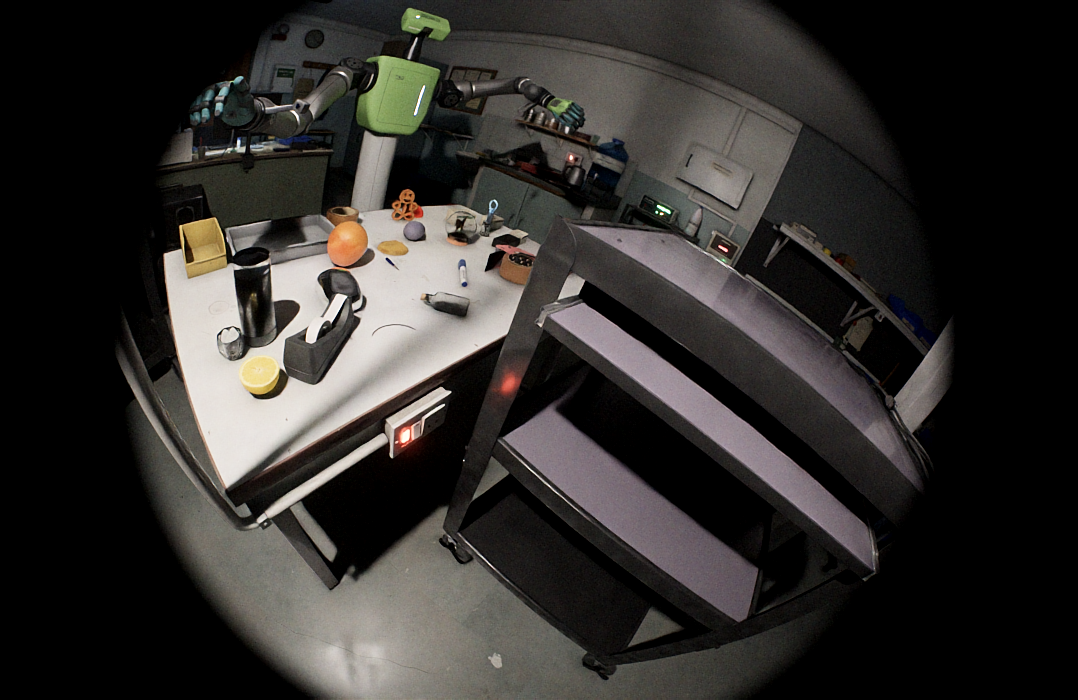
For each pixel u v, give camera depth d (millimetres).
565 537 937
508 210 2642
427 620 725
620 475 607
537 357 2013
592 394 785
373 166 1089
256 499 297
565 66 2381
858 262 1733
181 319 368
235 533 644
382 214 1026
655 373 362
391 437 477
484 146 3113
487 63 2711
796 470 300
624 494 571
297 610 575
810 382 289
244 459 282
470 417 1467
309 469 376
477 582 887
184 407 831
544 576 807
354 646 570
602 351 360
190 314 386
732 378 313
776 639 829
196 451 750
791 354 342
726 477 688
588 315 419
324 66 2721
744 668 719
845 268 1674
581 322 397
